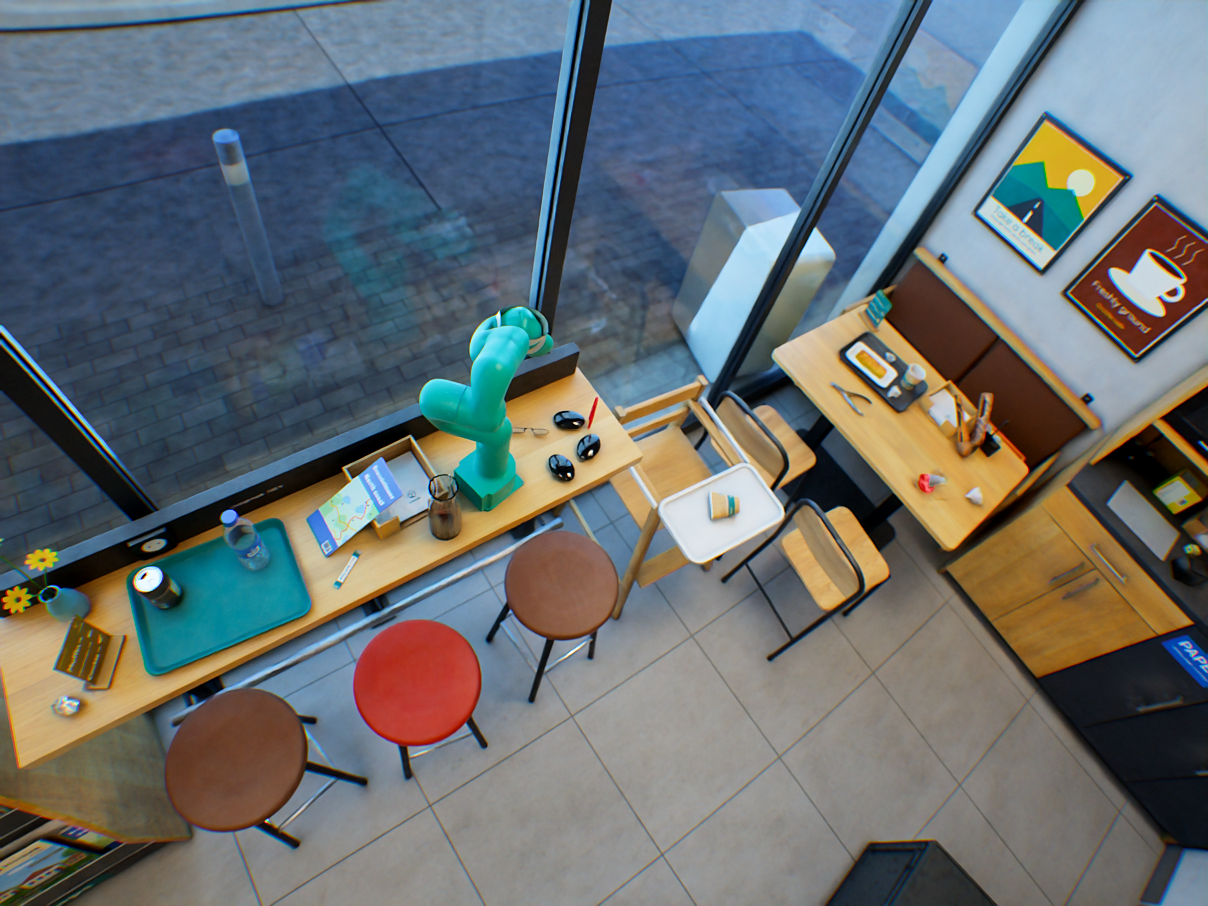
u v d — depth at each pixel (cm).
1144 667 227.8
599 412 186.0
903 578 299.8
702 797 228.8
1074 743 267.8
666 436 248.3
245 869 186.9
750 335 270.8
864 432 246.3
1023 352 275.3
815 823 230.2
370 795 207.1
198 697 204.3
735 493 215.4
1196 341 220.7
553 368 182.2
